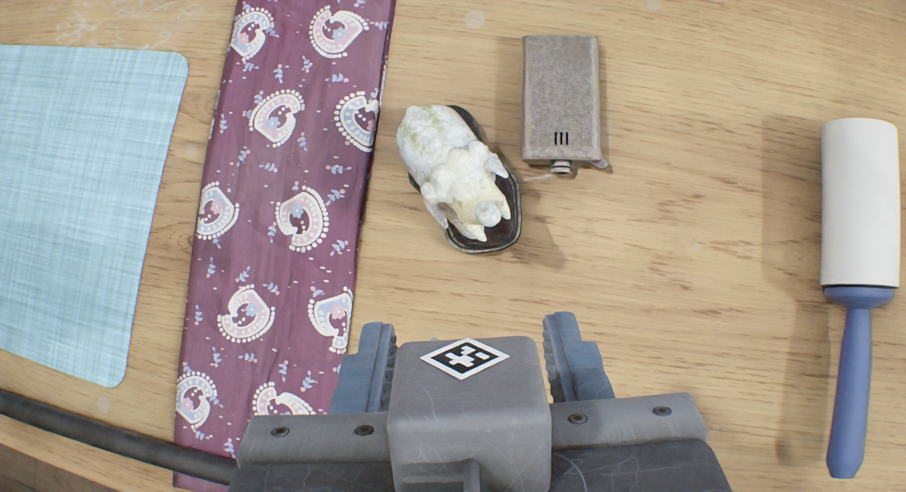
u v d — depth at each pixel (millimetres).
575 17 502
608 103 493
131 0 561
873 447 442
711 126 481
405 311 501
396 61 518
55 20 573
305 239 506
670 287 476
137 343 529
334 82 514
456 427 149
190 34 547
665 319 474
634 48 494
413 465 152
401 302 502
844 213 418
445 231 489
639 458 164
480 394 156
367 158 509
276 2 530
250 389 505
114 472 524
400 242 506
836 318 456
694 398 466
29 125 564
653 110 488
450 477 153
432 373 165
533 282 490
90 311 536
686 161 481
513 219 479
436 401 154
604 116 493
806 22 476
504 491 154
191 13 549
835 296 424
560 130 476
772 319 463
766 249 468
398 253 505
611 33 497
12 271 553
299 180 511
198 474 491
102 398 531
